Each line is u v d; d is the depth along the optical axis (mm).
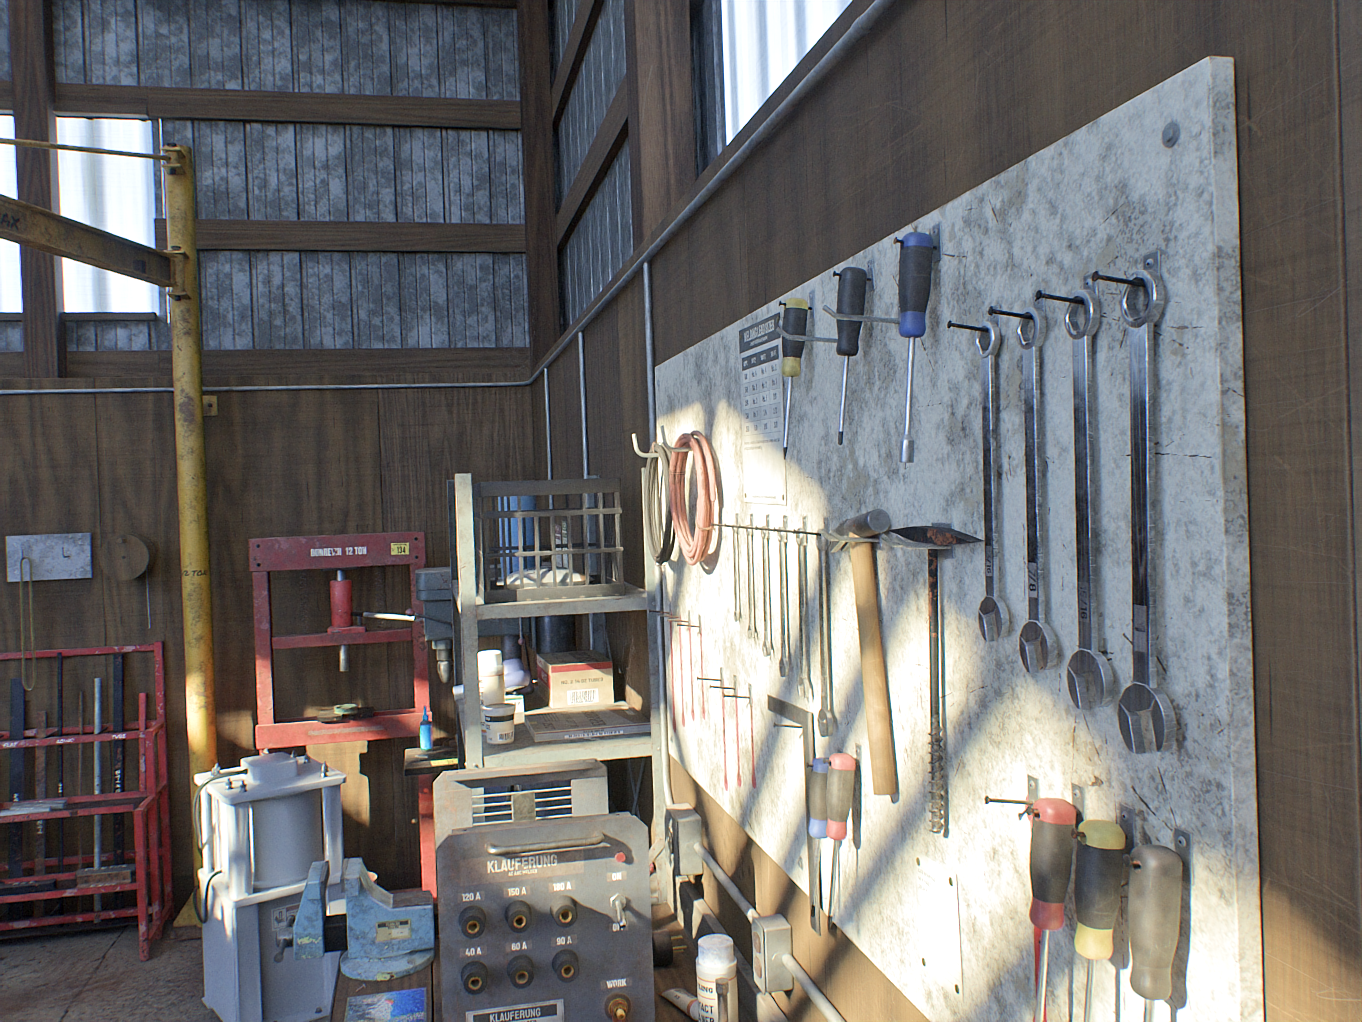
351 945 2252
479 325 5562
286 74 5359
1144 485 796
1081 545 878
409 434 5302
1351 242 660
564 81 4995
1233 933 748
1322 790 698
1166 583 801
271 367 5311
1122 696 822
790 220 1634
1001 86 1041
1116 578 859
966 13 1100
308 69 5380
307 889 2217
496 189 5580
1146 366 793
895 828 1289
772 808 1755
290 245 5328
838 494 1425
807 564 1550
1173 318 783
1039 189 943
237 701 5139
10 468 4932
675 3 2755
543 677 3203
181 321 4871
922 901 1219
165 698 5064
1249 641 746
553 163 5458
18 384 4938
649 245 2609
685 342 2299
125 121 5206
